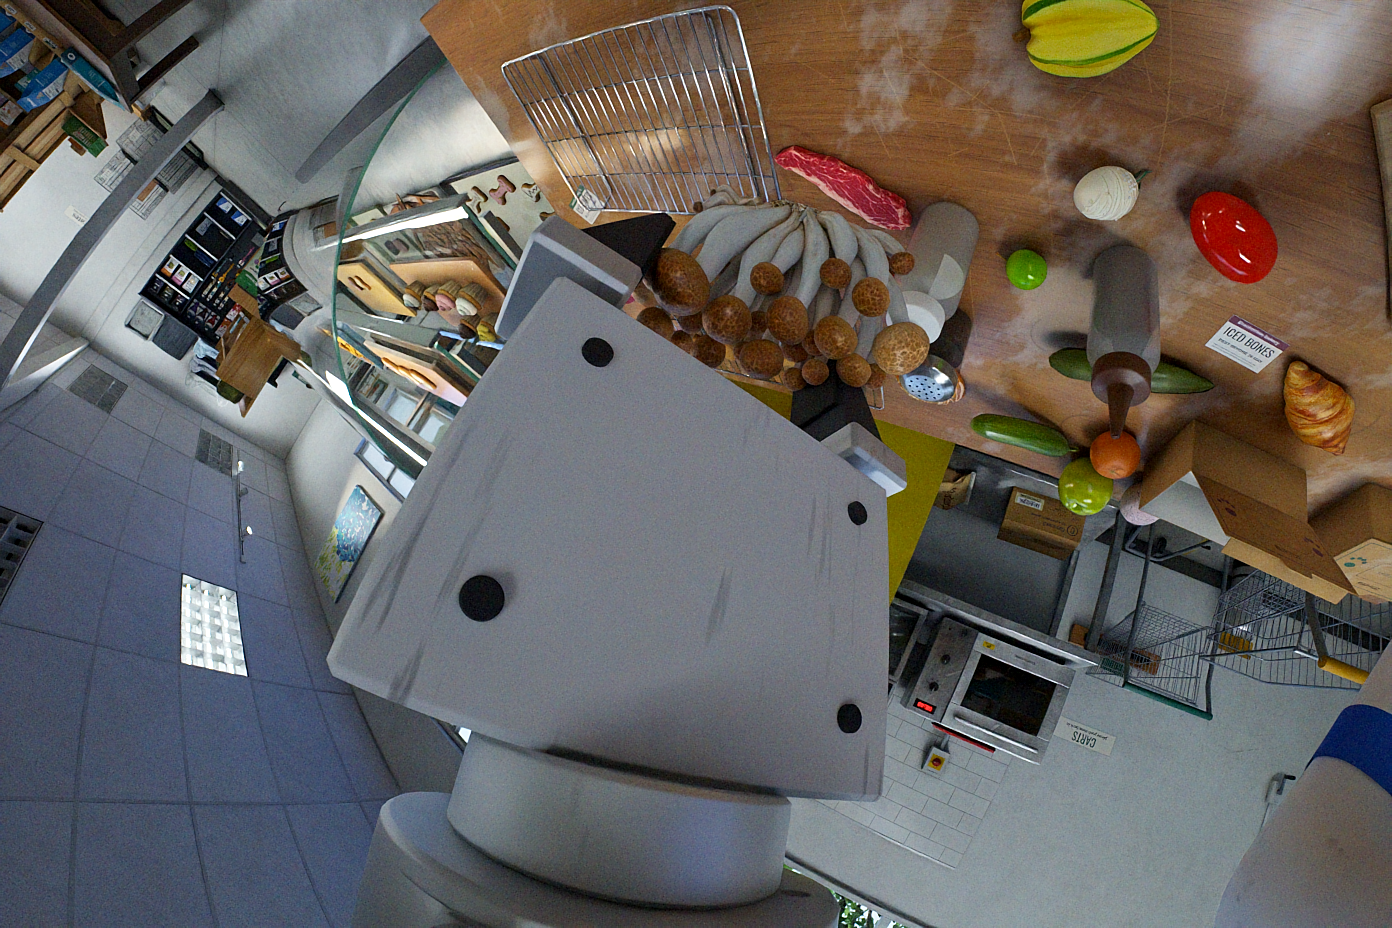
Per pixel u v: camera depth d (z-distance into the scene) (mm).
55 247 2229
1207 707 1105
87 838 747
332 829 1979
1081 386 433
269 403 5601
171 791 1271
